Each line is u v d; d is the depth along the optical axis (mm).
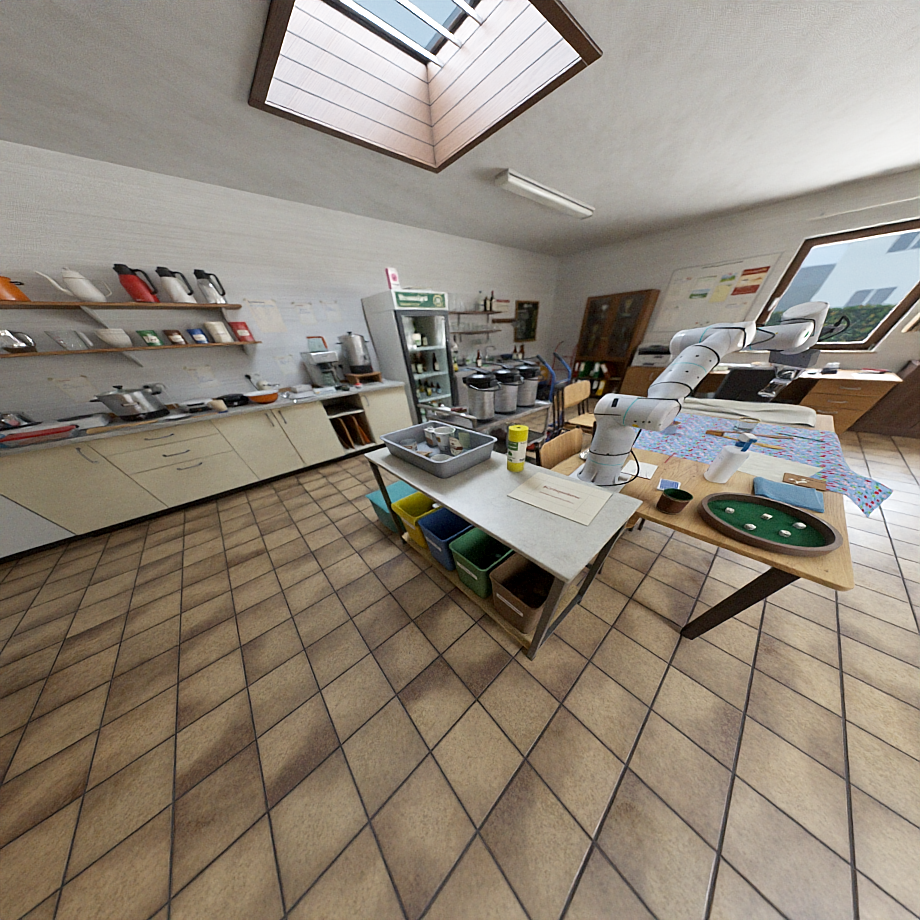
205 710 917
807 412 1498
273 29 892
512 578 1090
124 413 1736
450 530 1405
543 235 3055
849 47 1084
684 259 3170
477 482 877
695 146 1646
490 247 3234
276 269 2119
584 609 1170
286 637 1130
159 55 961
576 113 1336
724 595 1193
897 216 2206
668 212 2621
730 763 743
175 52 954
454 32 1283
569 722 838
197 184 1699
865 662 938
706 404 1784
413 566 1441
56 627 1230
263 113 1227
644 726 821
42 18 836
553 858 625
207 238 1826
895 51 1113
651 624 1096
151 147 1390
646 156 1716
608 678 937
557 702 884
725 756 755
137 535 1818
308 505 2037
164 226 1694
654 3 894
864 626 1045
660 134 1522
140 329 1827
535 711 867
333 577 1403
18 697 983
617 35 986
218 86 1088
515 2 1099
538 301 4189
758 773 724
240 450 2082
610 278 3761
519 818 678
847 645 989
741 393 2562
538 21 1082
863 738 772
